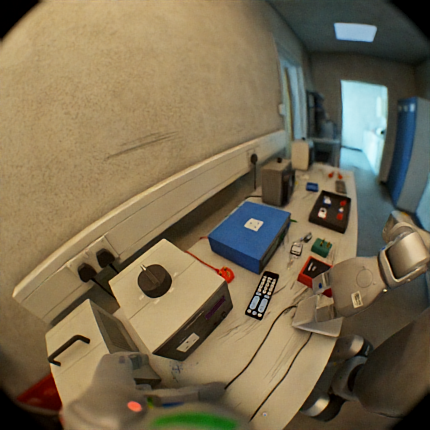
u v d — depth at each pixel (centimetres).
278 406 14.8
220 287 28.1
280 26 77.1
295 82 155.3
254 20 53.2
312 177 92.2
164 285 27.9
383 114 217.8
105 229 37.2
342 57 127.5
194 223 71.1
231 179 75.1
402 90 81.8
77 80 20.6
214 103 58.8
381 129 245.0
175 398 7.0
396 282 9.4
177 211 55.8
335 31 69.5
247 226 52.3
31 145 18.2
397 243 10.4
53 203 27.2
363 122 332.4
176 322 23.1
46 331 24.2
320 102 217.2
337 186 77.5
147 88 36.7
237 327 33.5
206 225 78.0
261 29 61.3
